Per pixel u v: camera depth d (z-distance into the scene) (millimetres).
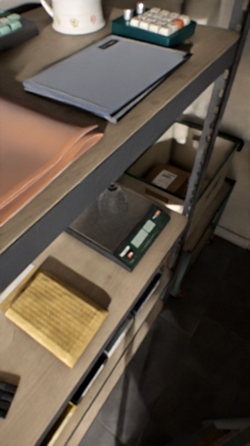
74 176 260
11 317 703
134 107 331
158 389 1370
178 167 1551
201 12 1093
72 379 625
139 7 469
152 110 328
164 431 1268
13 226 225
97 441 1252
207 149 687
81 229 825
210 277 1736
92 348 665
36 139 282
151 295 1155
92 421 1202
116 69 374
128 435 1262
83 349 654
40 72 401
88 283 771
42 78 365
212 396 1345
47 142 277
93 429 1280
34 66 414
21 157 271
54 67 384
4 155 275
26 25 468
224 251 1852
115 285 765
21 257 231
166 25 434
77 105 326
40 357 656
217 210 1321
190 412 1308
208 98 1314
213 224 1747
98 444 1245
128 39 441
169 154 1505
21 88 372
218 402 1329
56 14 483
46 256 830
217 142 1295
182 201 1042
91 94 333
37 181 253
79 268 801
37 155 271
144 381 1394
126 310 720
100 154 280
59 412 603
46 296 731
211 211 1354
